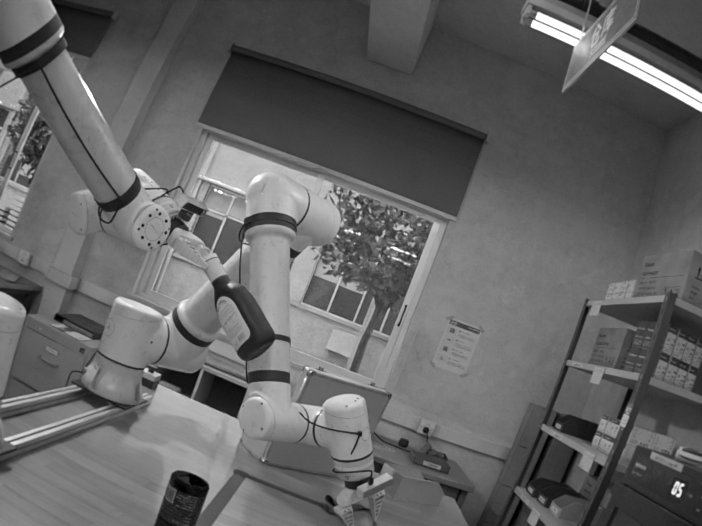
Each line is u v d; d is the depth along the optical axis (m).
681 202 3.036
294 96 3.498
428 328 3.401
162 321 1.706
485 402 3.367
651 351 1.944
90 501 0.978
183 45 3.537
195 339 1.712
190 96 3.505
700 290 2.023
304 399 1.706
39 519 0.811
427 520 1.726
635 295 2.385
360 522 1.370
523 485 3.117
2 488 0.839
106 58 3.523
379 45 3.276
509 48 3.442
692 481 1.291
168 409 1.881
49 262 3.394
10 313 0.867
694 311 1.961
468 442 3.319
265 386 1.295
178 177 3.458
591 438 2.557
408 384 3.370
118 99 3.497
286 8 3.570
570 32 1.893
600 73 3.249
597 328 3.417
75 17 3.533
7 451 0.924
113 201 1.076
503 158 3.501
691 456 1.459
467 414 3.359
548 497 2.395
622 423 1.940
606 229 3.474
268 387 1.295
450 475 2.864
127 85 3.507
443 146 3.487
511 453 3.215
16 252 3.370
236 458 1.670
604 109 3.548
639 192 3.501
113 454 1.272
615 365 2.380
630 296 2.466
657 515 1.342
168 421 1.747
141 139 3.475
